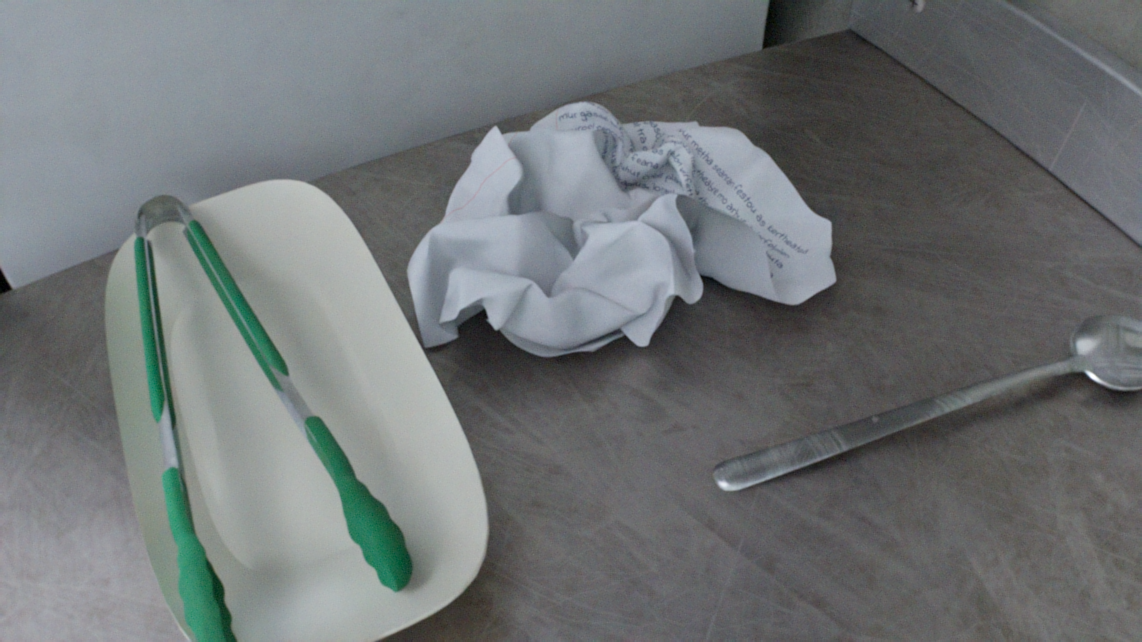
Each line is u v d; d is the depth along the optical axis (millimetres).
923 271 361
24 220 381
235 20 376
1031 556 263
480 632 249
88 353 324
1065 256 370
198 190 427
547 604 256
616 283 329
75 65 347
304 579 247
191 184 423
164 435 249
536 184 376
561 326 306
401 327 304
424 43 439
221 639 202
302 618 231
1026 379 301
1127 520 271
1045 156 413
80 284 352
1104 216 392
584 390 315
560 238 347
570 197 371
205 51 379
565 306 302
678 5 504
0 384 311
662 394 314
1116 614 245
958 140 433
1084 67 369
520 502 282
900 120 444
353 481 241
